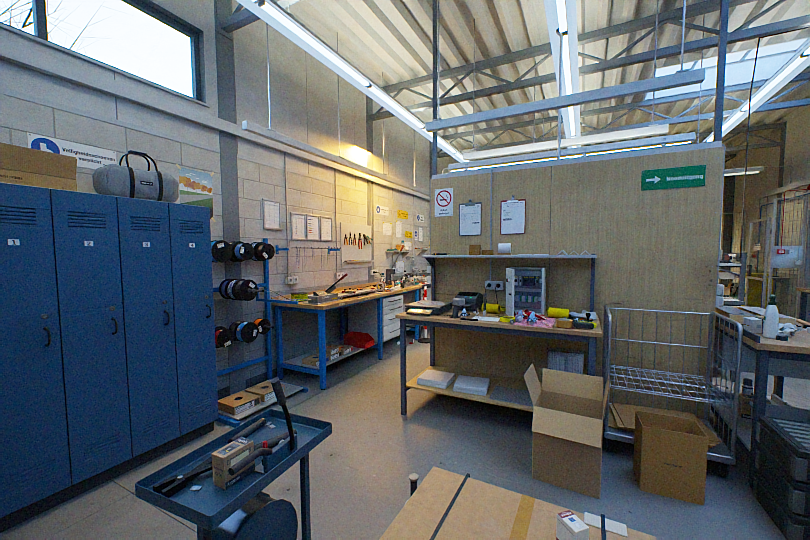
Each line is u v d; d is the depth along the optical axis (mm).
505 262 3268
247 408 3034
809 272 6049
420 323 2907
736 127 7353
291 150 3985
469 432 2738
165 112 2821
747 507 1920
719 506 1929
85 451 2029
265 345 3798
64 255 1925
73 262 1959
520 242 3193
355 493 2049
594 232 2911
